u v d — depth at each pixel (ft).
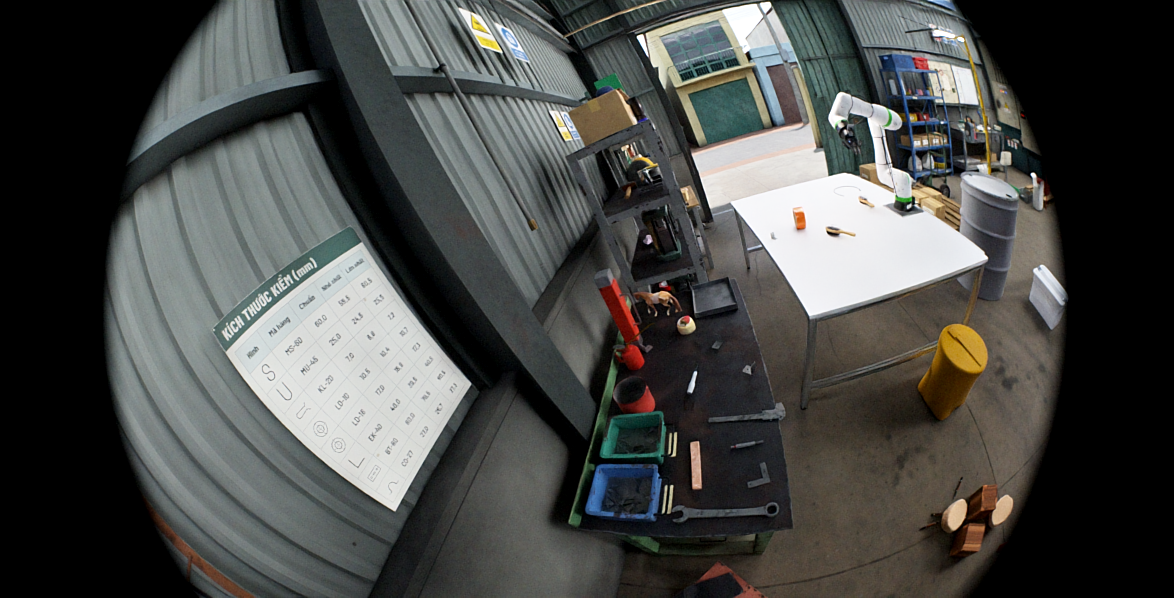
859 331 4.582
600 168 8.868
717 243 11.069
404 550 1.355
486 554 1.728
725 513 1.752
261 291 1.024
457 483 1.805
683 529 1.828
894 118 2.302
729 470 2.069
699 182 12.310
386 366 1.818
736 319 3.552
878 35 3.914
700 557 3.127
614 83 8.430
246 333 0.895
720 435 2.399
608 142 3.763
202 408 0.514
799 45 6.966
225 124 0.527
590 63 10.221
